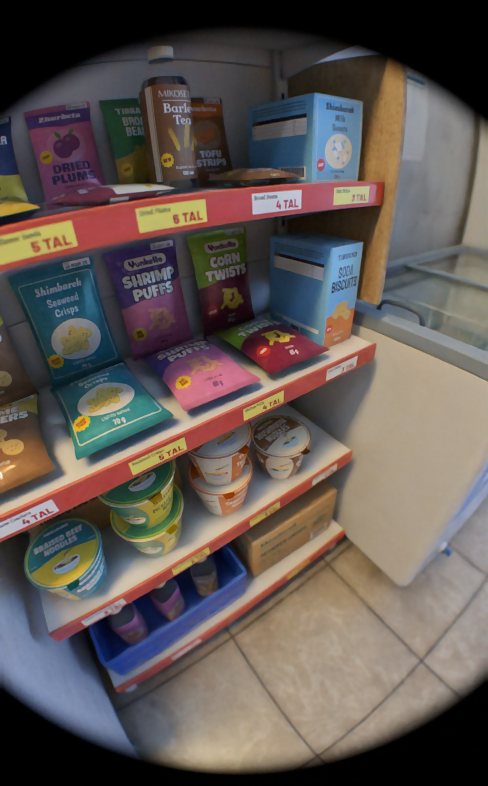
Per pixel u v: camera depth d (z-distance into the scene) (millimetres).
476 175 1134
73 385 535
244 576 823
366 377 775
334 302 611
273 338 619
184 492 786
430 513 754
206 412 521
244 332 653
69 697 521
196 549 663
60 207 469
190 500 767
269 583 920
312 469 822
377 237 576
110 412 467
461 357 561
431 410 656
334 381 875
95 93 435
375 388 764
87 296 559
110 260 572
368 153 518
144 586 613
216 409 525
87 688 637
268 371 566
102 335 602
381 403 766
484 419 563
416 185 1018
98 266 579
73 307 550
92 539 579
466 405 585
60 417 531
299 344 612
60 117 419
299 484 782
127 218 334
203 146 542
